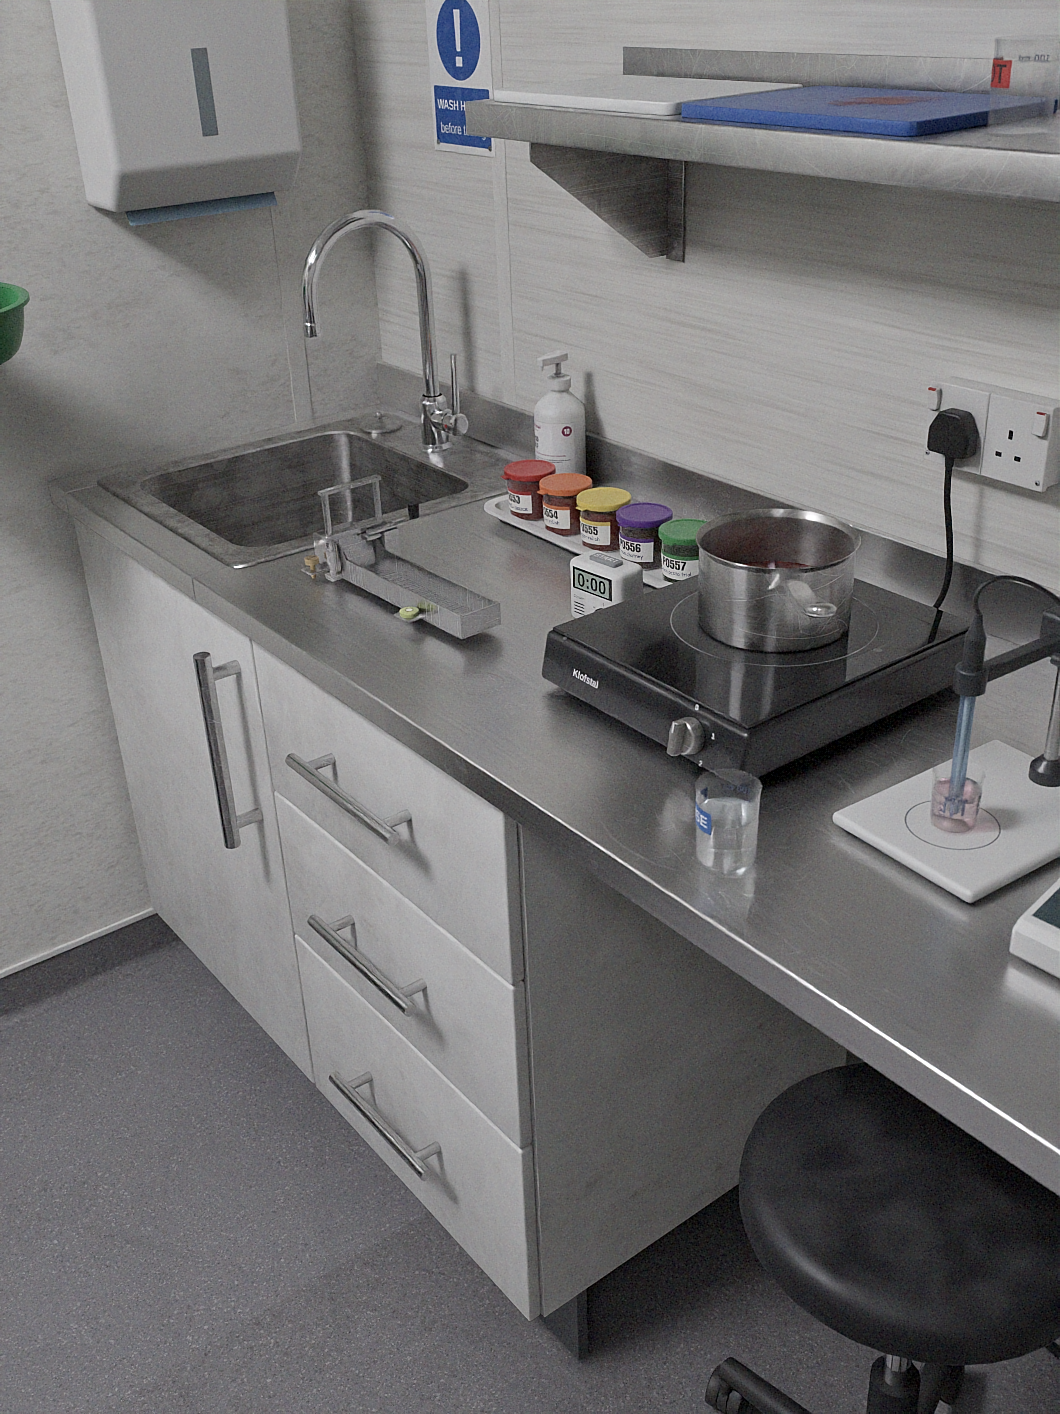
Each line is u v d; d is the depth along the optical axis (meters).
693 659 1.356
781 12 1.509
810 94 1.393
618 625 1.430
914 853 1.142
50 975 2.419
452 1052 1.623
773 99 1.367
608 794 1.269
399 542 1.730
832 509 1.674
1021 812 1.189
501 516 1.846
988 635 1.525
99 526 1.976
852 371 1.584
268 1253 1.952
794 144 1.245
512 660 1.516
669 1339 1.809
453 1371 1.780
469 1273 1.909
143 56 1.851
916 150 1.149
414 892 1.568
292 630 1.604
